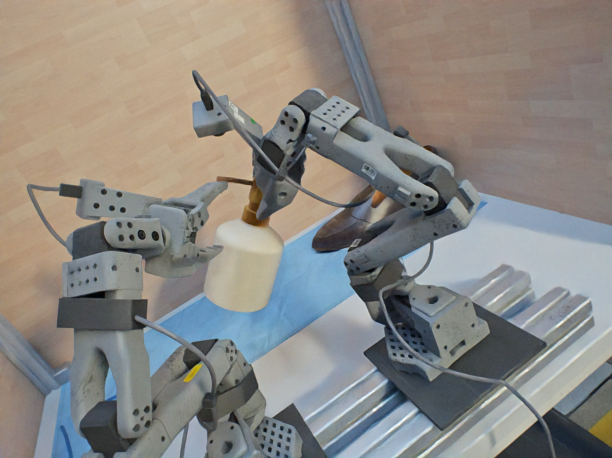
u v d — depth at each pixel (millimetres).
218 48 794
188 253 405
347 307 671
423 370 435
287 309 728
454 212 357
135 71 749
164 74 769
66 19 691
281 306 743
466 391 414
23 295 770
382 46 820
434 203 365
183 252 399
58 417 728
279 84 857
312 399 544
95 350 320
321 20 857
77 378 321
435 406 414
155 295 866
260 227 531
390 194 373
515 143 663
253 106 847
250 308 543
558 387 452
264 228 535
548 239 619
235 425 395
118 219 330
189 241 414
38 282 774
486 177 763
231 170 863
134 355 311
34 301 779
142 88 761
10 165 712
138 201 404
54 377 801
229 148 850
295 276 808
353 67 899
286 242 945
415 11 697
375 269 459
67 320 320
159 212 404
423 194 359
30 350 788
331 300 700
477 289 532
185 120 803
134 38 736
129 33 731
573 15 488
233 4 785
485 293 531
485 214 734
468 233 708
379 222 467
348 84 916
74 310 319
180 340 312
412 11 703
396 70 822
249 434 383
